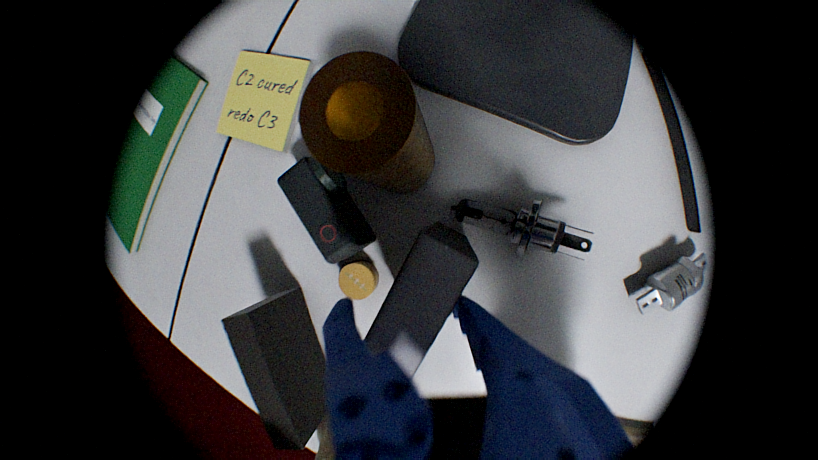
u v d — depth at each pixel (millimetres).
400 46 181
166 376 1298
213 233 238
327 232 169
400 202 205
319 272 223
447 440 53
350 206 195
